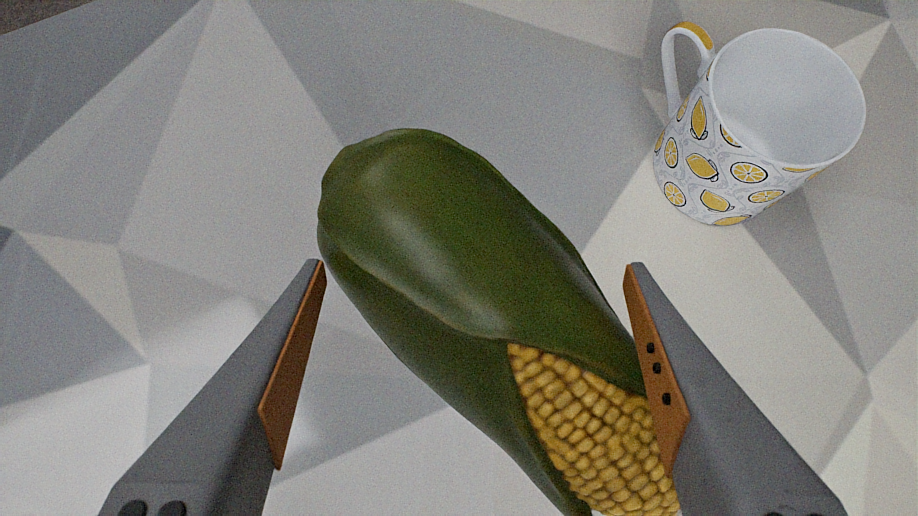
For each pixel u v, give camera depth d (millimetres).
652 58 421
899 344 371
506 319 158
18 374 331
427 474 330
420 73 405
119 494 109
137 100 385
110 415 328
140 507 106
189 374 337
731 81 371
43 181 365
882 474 347
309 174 378
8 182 363
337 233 169
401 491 327
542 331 160
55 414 327
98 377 334
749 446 118
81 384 332
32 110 378
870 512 341
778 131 384
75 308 344
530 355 159
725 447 118
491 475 332
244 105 389
